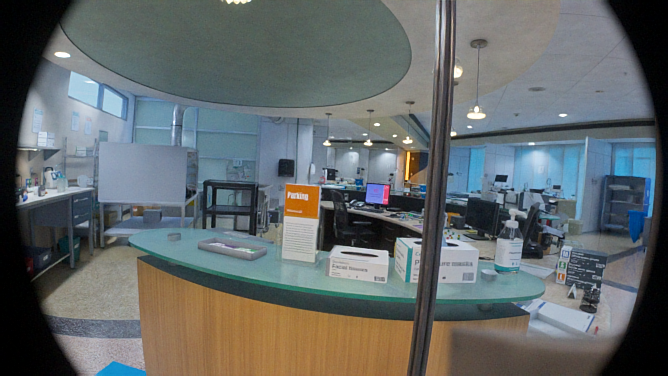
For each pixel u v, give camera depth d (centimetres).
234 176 488.2
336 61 268.3
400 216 367.7
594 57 373.6
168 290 81.4
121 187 368.5
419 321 37.4
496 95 644.1
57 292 221.7
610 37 303.3
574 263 143.0
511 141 1050.6
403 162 1722.8
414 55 237.9
